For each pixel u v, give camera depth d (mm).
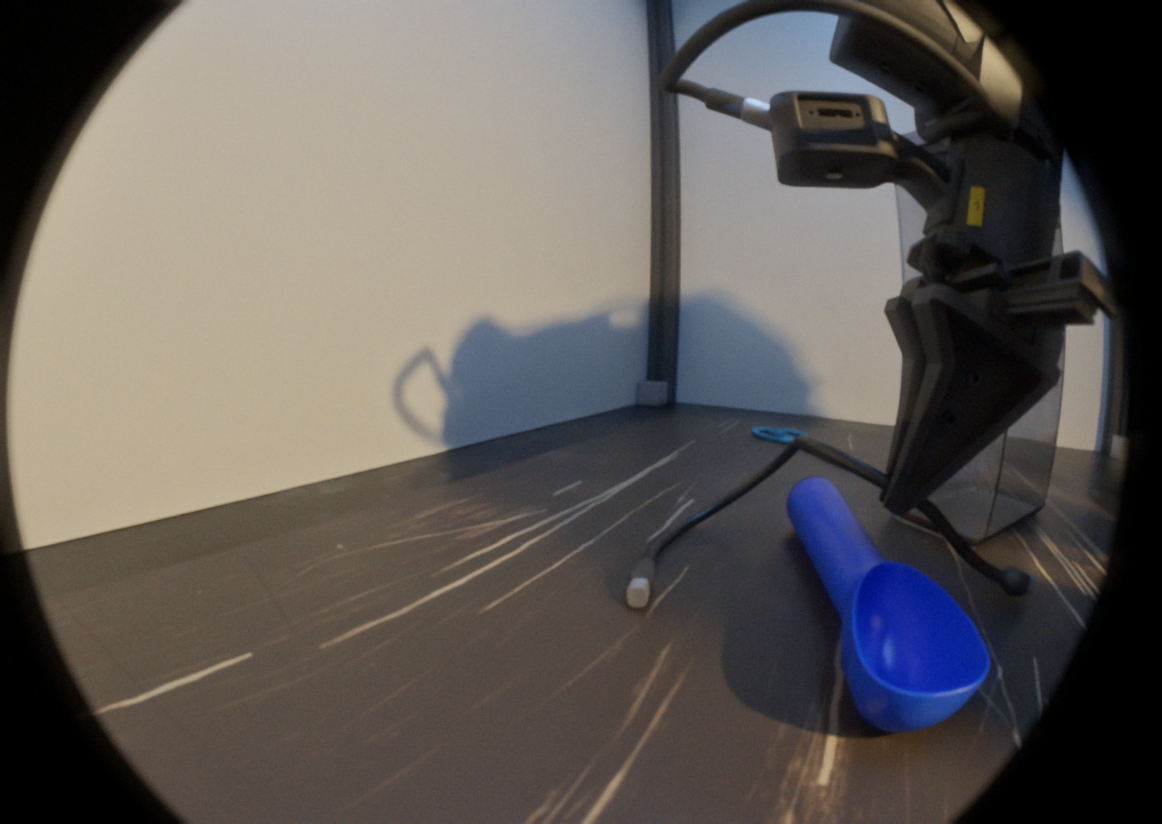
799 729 110
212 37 184
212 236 234
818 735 106
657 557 236
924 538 236
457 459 416
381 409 376
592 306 645
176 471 231
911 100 135
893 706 87
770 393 758
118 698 82
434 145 381
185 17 159
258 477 285
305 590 179
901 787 76
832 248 676
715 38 126
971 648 96
